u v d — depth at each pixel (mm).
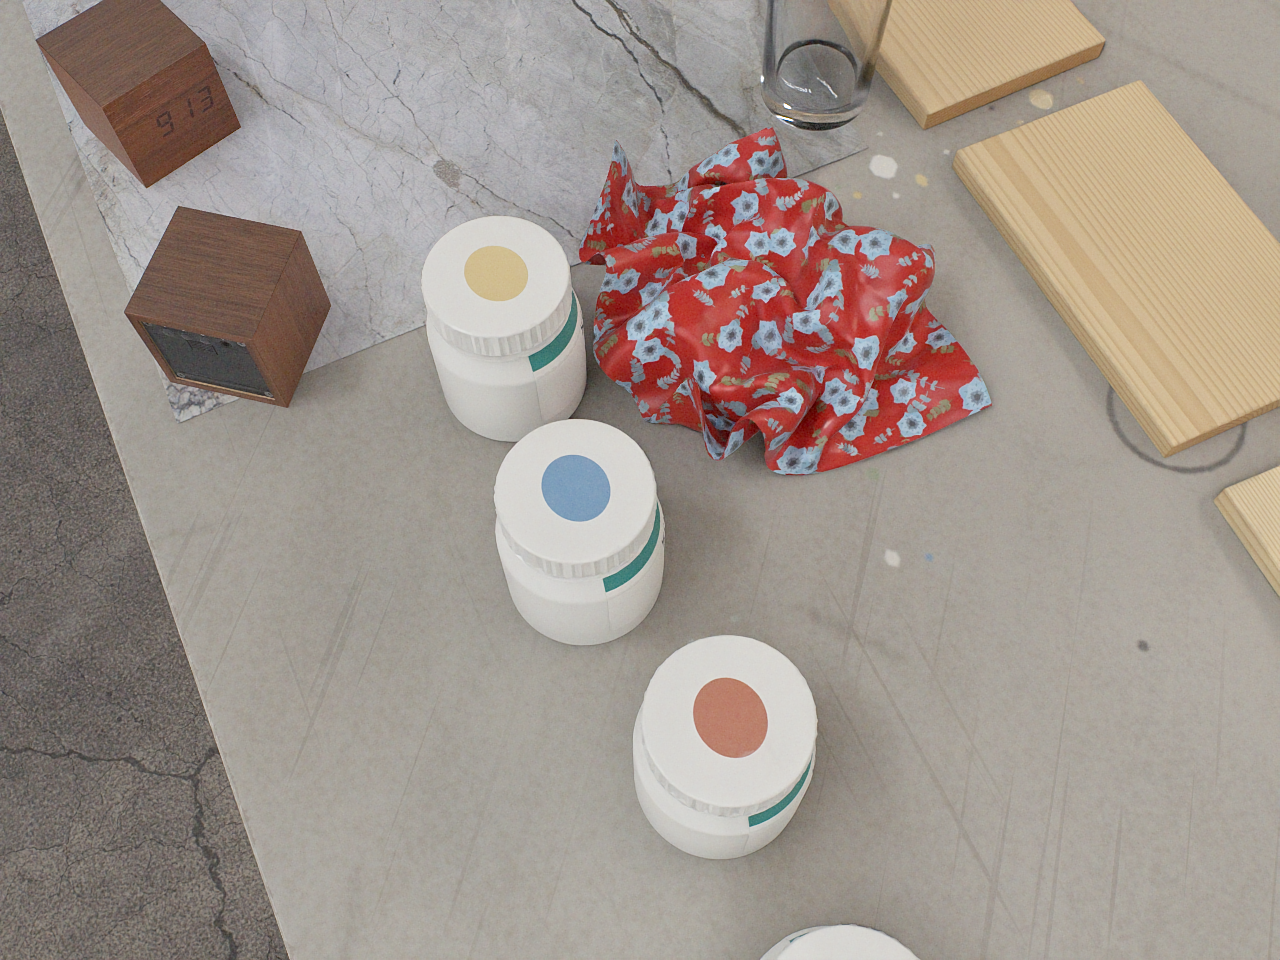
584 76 722
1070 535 595
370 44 734
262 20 742
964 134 703
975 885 525
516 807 540
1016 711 558
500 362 559
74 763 1504
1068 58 712
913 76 704
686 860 530
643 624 577
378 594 584
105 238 674
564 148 699
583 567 495
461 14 744
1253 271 644
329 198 684
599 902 523
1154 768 546
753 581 586
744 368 602
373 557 592
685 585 585
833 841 533
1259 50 729
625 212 654
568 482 504
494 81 721
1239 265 646
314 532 598
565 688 563
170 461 615
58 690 1544
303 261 606
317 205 682
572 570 495
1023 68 706
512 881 527
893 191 686
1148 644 571
